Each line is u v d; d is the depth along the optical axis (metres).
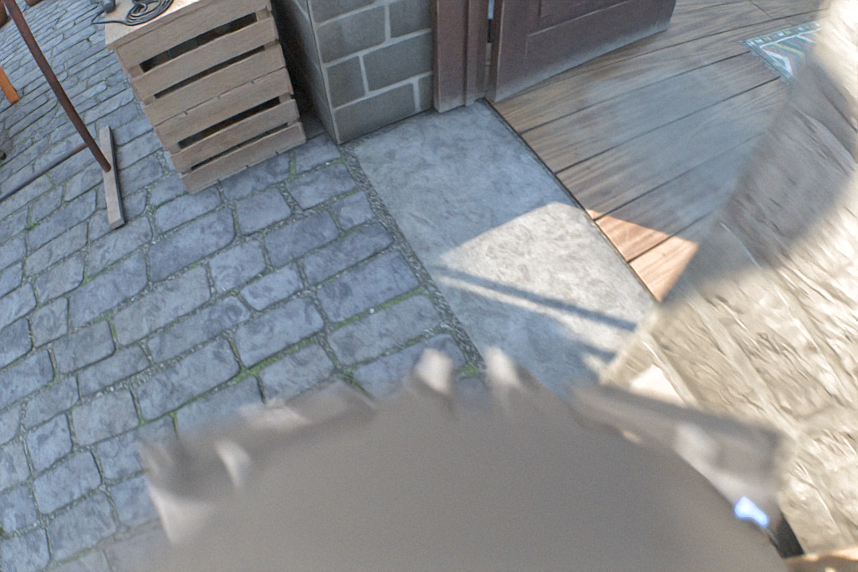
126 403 1.070
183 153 1.233
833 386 0.247
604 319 1.140
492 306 1.166
